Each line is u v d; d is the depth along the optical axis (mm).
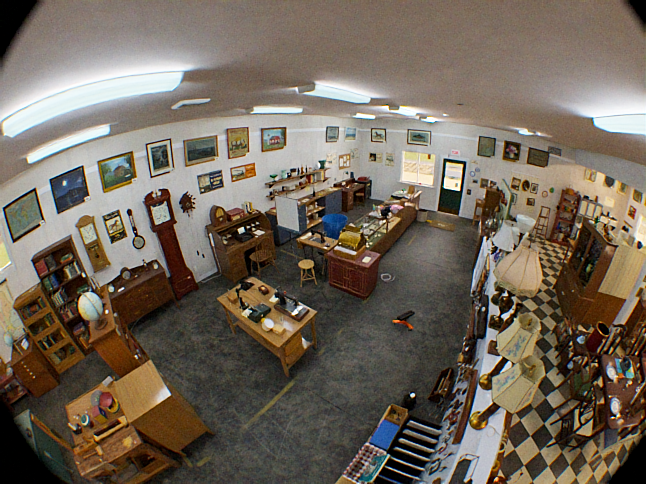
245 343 3063
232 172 4633
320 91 2039
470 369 1733
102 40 297
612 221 3624
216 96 1941
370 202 9092
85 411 804
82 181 2044
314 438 1817
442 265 4871
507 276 1575
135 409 1002
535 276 1416
